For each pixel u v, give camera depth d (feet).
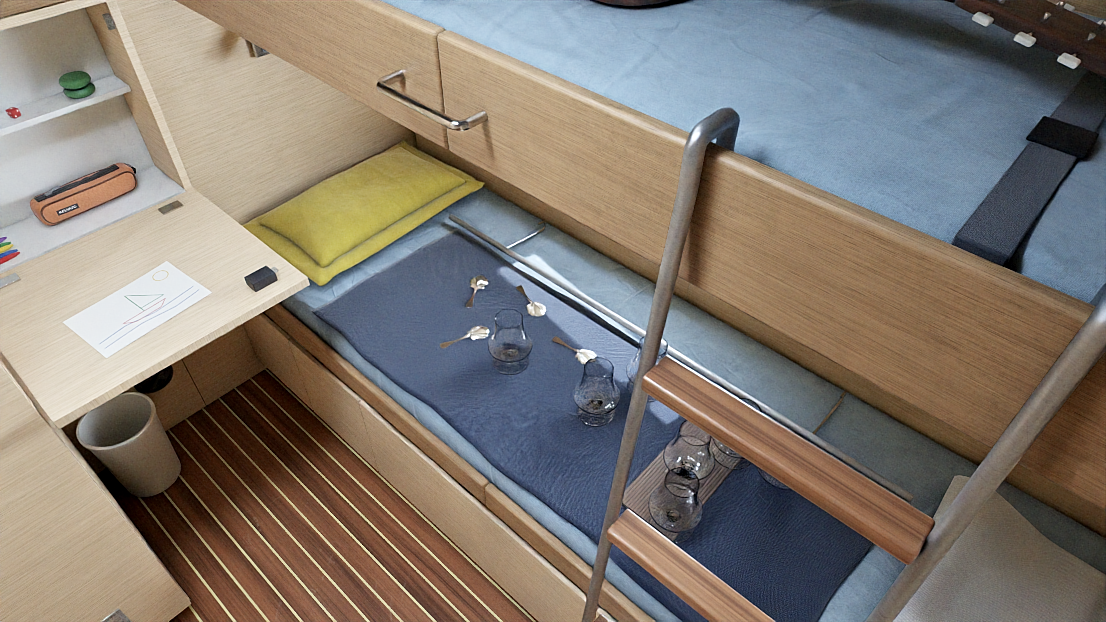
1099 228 1.808
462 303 5.441
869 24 2.756
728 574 3.914
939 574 3.791
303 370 5.960
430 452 4.810
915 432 4.660
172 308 4.134
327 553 5.683
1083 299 1.670
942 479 4.382
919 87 2.363
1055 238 1.785
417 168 6.223
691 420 2.285
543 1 2.850
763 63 2.482
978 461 4.529
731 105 2.266
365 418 5.446
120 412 5.916
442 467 4.801
